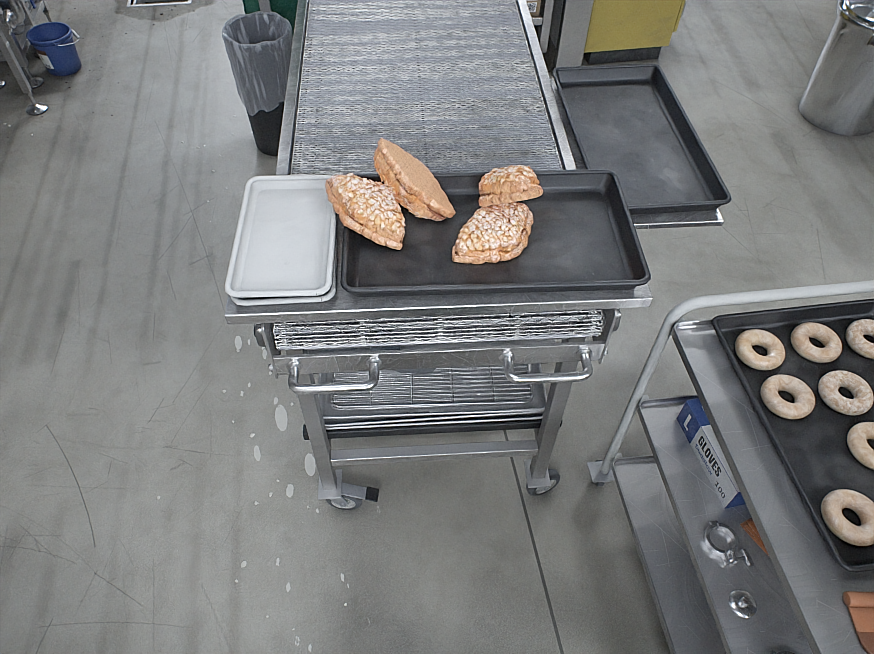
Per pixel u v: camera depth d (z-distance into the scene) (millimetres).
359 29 1777
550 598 1727
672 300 2370
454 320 1167
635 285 1035
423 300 1050
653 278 2435
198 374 2147
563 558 1791
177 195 2687
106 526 1833
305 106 1556
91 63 3280
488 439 2013
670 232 2588
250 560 1778
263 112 2679
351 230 1117
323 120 1521
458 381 1700
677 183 1428
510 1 1989
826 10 3697
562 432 2031
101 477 1922
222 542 1808
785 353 1295
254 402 2084
